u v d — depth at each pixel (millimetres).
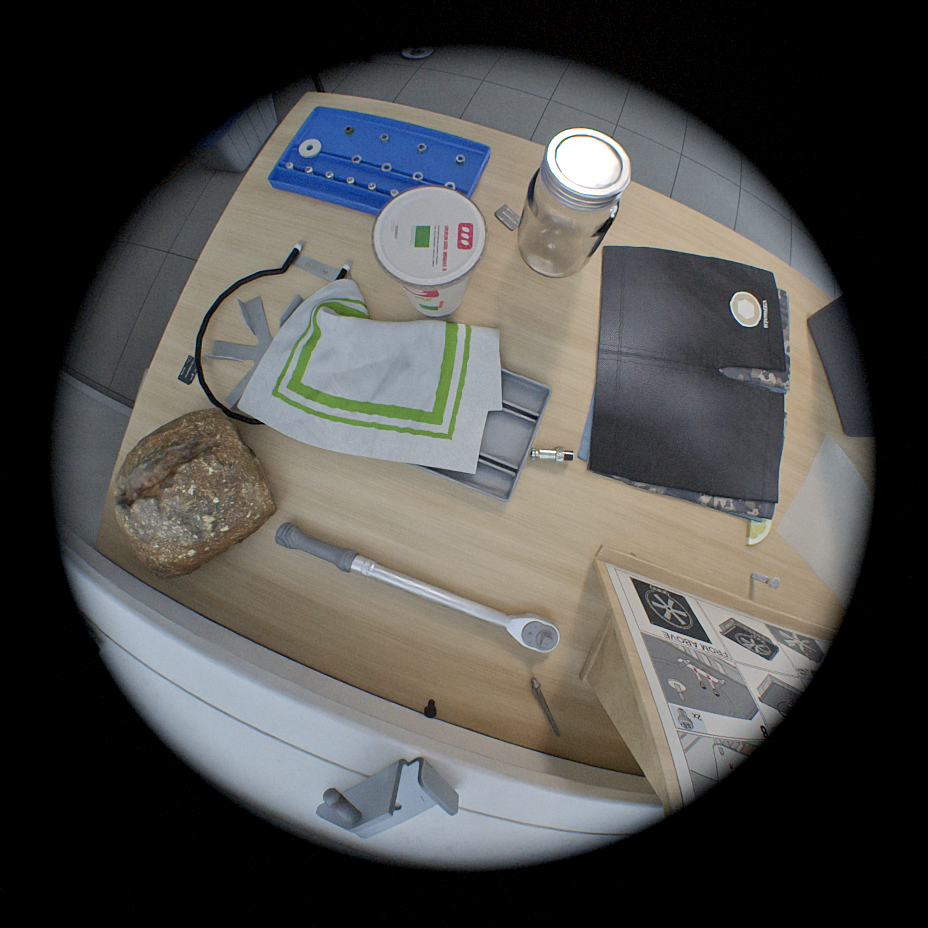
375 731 270
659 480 377
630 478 377
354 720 272
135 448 316
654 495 384
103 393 1245
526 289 391
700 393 381
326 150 385
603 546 362
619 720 283
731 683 249
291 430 366
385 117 399
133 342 1253
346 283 380
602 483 384
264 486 350
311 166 391
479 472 380
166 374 385
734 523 383
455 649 377
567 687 376
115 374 1248
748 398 382
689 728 199
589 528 382
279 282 390
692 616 325
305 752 267
